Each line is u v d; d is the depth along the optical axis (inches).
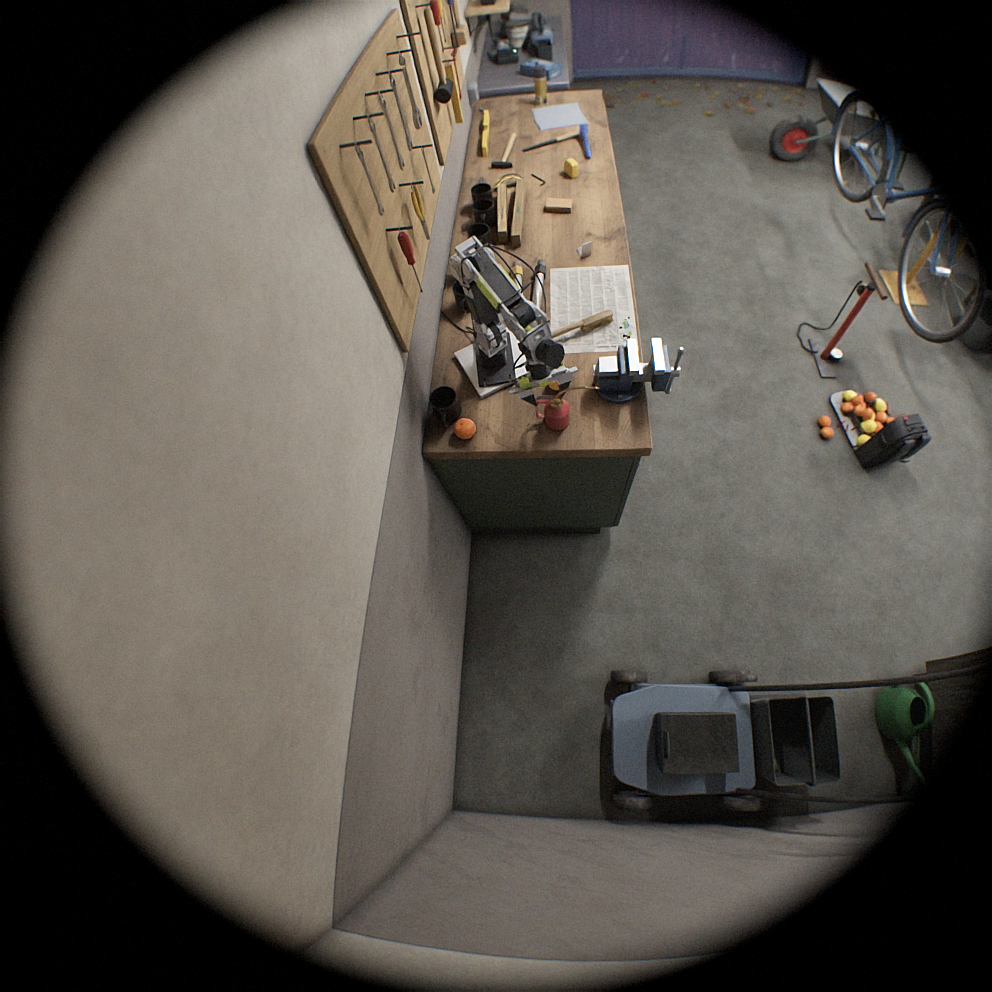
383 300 43.89
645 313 106.45
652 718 66.45
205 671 21.33
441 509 66.58
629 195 125.91
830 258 107.98
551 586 82.52
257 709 25.15
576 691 74.70
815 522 81.21
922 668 67.88
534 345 45.78
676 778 62.52
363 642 39.90
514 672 77.15
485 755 72.15
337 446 36.00
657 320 105.16
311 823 29.63
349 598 37.64
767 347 98.55
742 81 152.05
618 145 137.80
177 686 19.43
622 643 77.00
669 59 156.86
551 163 80.27
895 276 103.11
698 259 112.12
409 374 53.17
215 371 22.62
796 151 123.22
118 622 16.60
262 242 26.04
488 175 80.79
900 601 73.14
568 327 60.66
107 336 16.20
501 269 45.47
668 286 109.27
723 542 82.00
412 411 54.11
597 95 90.31
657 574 81.12
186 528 20.64
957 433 84.31
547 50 95.84
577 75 163.19
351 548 38.20
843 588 75.65
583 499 70.08
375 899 36.52
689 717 60.91
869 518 80.04
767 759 58.67
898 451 74.98
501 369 59.89
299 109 28.70
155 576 18.68
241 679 23.99
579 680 75.37
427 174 57.52
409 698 51.44
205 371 21.90
